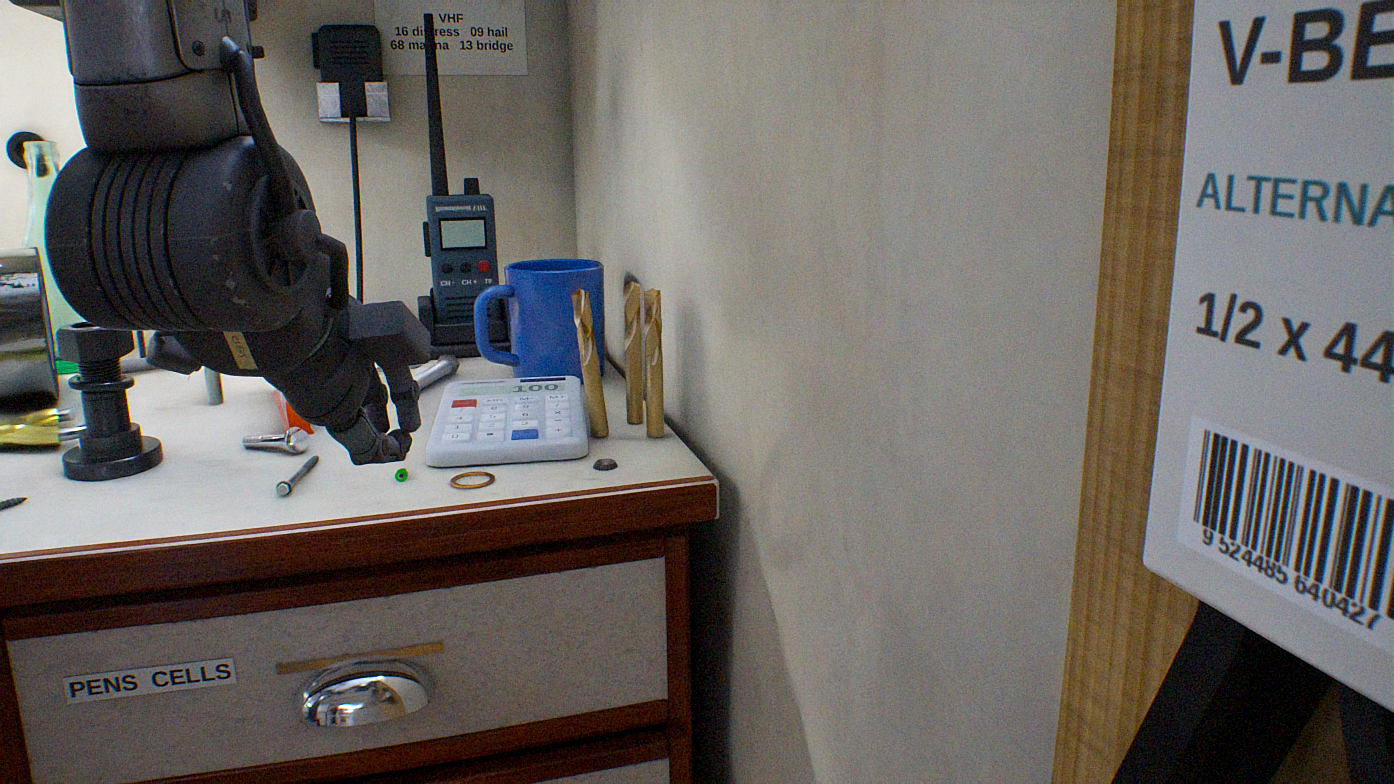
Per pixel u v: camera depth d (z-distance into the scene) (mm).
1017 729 312
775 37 466
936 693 363
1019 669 309
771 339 502
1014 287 297
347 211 990
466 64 991
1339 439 130
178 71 263
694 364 647
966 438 329
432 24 850
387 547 518
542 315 761
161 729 525
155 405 743
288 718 545
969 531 332
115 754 521
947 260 332
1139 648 233
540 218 1047
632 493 552
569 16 999
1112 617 242
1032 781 306
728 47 533
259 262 280
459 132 1004
